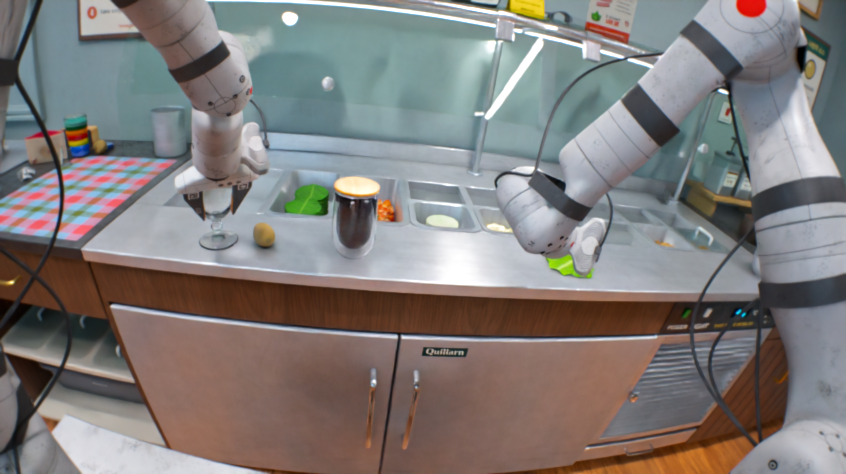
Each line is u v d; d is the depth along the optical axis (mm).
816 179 227
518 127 1365
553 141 1400
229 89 376
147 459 425
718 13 272
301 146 1311
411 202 1038
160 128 1069
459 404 926
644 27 1209
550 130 1379
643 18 1193
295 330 772
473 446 1032
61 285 683
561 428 1037
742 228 1199
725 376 1060
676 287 830
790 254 241
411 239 866
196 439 948
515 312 804
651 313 855
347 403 892
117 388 1054
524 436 1034
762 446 240
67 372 977
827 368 227
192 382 831
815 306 221
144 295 712
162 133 1078
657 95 324
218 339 770
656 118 330
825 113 1383
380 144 1334
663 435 1186
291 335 776
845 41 1209
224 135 457
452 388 893
